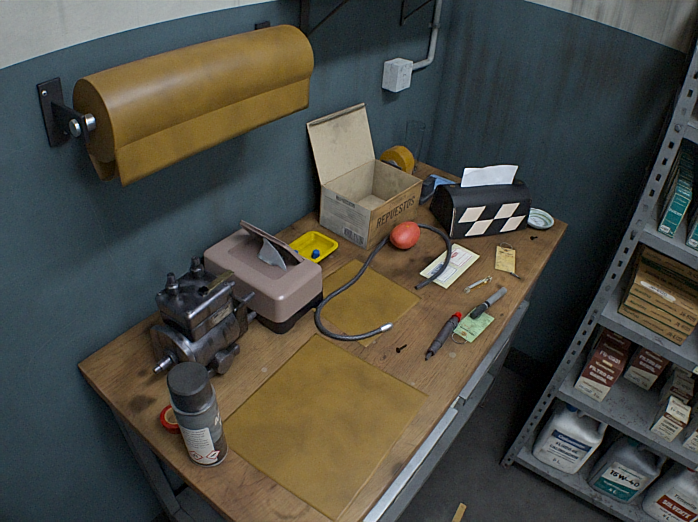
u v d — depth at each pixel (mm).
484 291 1121
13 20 512
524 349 1969
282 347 947
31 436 822
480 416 1870
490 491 1612
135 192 828
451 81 1611
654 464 1352
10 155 598
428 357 938
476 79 1551
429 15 1379
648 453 1373
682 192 936
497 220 1283
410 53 1390
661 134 1250
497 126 1590
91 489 1032
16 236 659
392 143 1547
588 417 1487
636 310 1137
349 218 1198
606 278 1115
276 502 699
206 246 1048
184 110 654
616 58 1235
